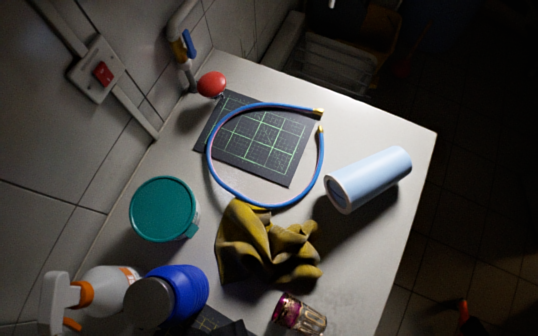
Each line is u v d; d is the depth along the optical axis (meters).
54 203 0.431
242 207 0.551
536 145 1.535
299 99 0.664
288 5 1.161
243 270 0.537
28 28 0.280
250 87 0.678
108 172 0.537
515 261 1.334
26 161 0.353
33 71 0.312
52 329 0.301
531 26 1.630
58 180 0.423
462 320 1.180
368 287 0.531
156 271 0.430
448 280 1.327
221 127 0.643
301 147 0.622
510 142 1.546
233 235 0.567
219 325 0.515
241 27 0.829
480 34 1.810
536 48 1.603
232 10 0.730
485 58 1.742
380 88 1.678
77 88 0.389
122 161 0.566
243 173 0.610
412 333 1.259
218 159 0.623
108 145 0.506
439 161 1.522
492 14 1.819
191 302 0.418
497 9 1.767
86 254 0.562
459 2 1.350
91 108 0.431
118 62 0.430
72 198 0.468
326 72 1.428
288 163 0.611
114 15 0.392
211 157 0.625
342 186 0.503
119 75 0.445
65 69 0.355
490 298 1.285
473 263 1.346
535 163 1.499
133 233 0.577
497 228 1.394
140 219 0.502
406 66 1.628
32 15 0.277
